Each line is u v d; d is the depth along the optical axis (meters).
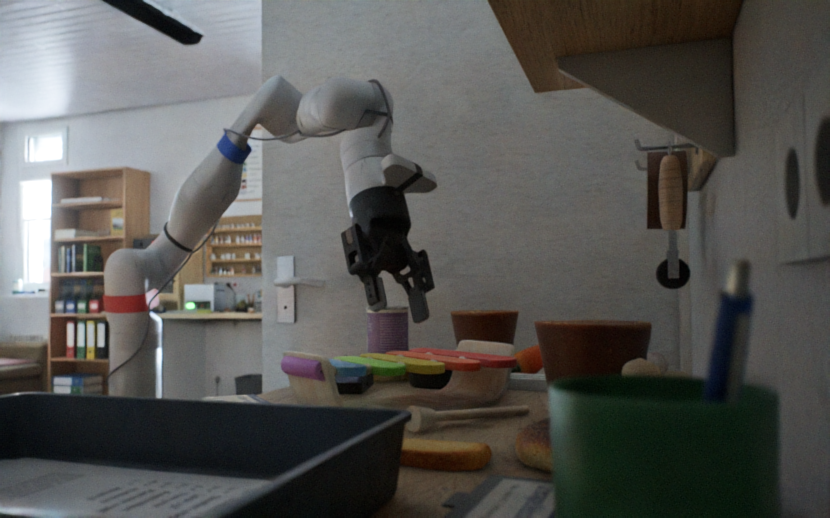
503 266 1.453
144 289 1.307
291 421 0.495
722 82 0.667
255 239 5.777
